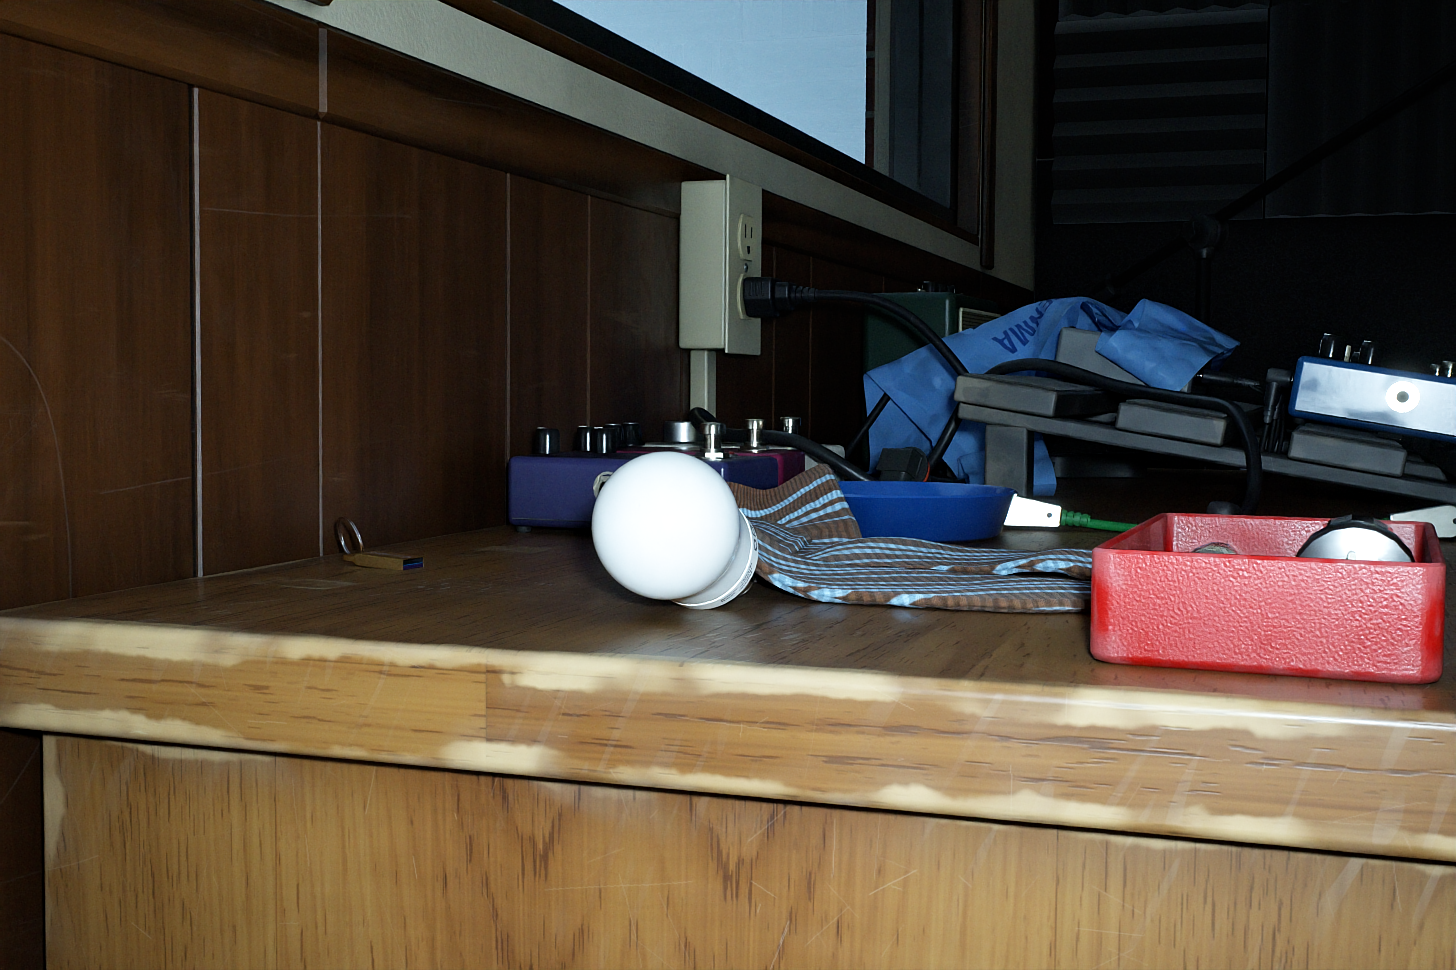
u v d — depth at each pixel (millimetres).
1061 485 1217
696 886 446
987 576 583
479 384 819
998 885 419
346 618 499
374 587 575
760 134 1235
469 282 806
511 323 850
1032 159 2481
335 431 697
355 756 457
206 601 535
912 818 426
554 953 461
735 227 1073
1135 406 867
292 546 669
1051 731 393
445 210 782
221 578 598
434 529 779
